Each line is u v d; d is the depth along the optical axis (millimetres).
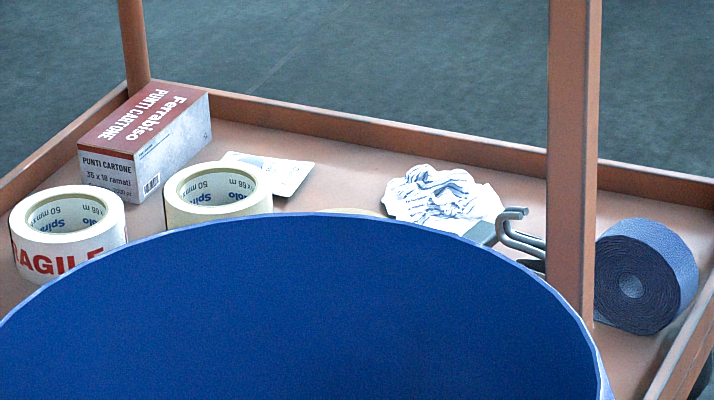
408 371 1153
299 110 1931
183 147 1886
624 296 1575
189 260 1087
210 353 1151
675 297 1541
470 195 1779
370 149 1907
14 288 1697
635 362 1551
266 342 1156
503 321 1073
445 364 1137
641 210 1773
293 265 1108
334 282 1118
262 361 1163
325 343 1158
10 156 2425
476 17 2755
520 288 1029
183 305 1114
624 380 1529
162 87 1923
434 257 1070
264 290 1124
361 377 1167
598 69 1166
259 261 1103
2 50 2724
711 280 1603
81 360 1093
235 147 1924
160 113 1870
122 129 1842
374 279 1109
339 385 1173
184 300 1111
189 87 1988
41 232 1687
